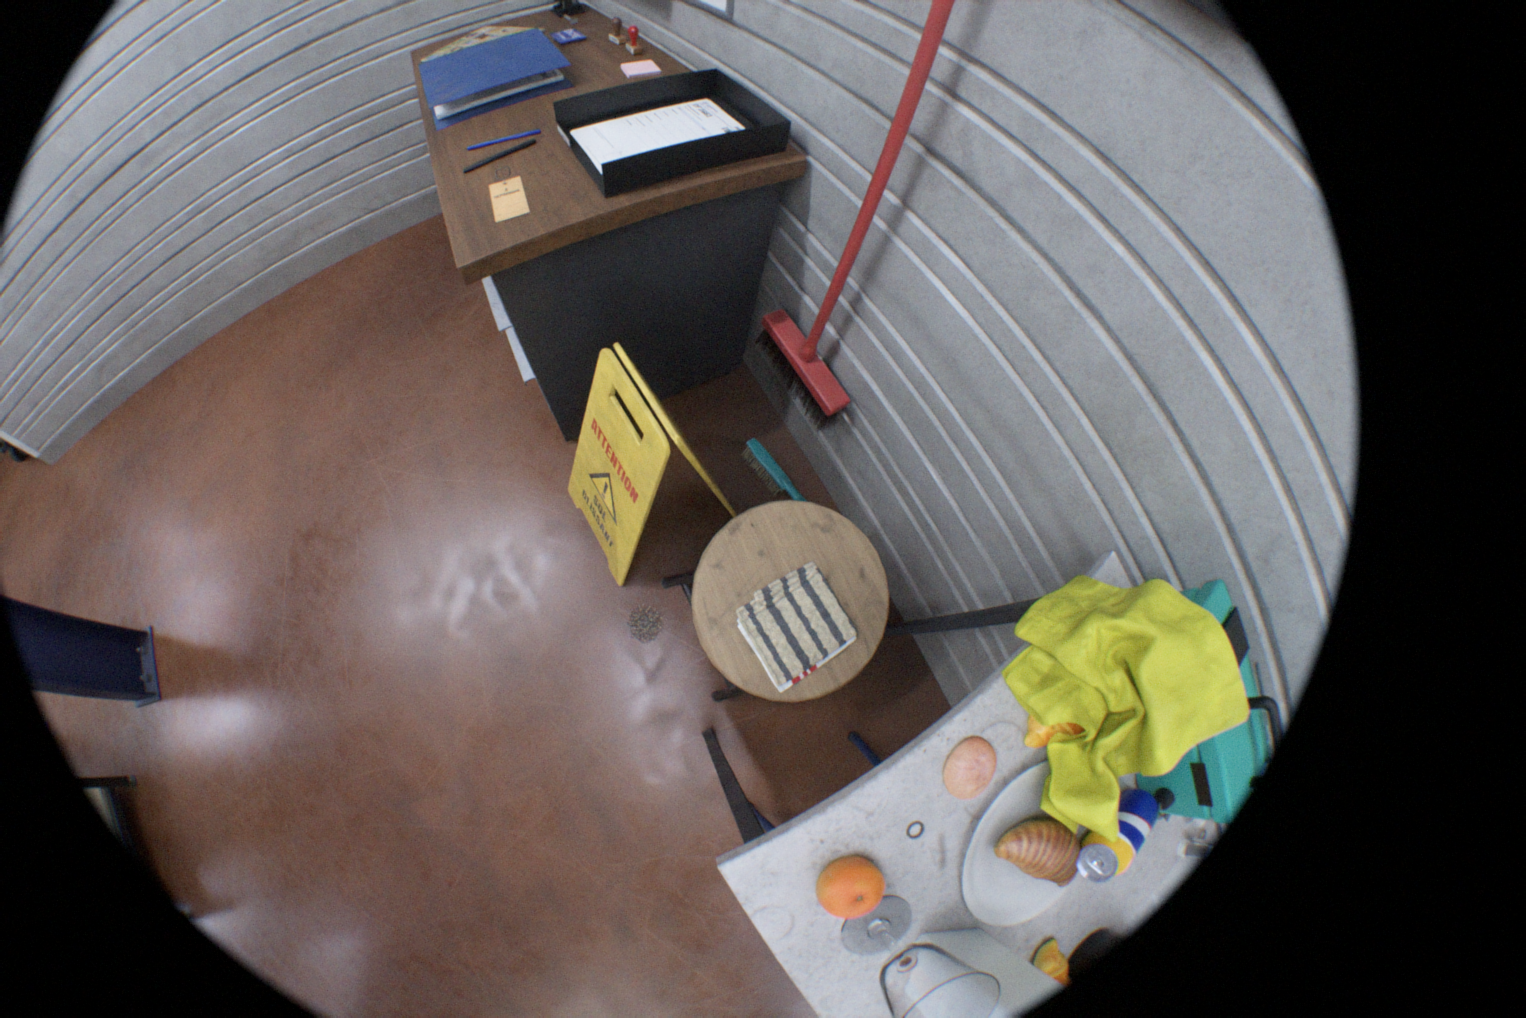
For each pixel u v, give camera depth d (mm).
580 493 1134
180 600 1022
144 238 1020
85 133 585
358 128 1290
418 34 1125
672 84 785
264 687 942
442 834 819
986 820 291
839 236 778
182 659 932
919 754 345
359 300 1575
